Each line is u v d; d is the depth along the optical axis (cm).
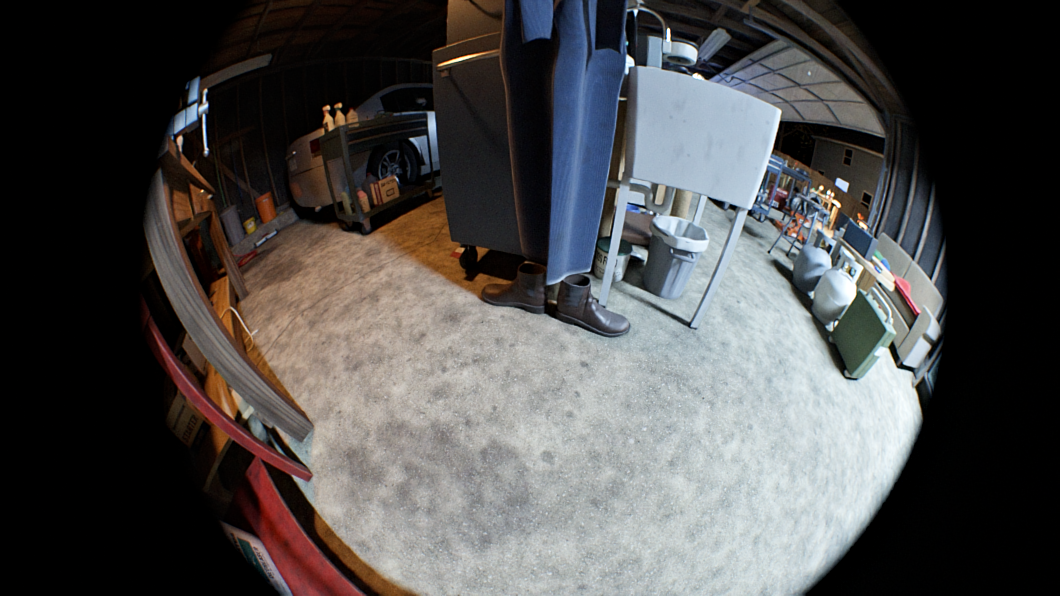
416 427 53.7
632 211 182.0
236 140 92.6
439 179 294.7
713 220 199.0
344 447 43.1
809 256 95.4
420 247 135.8
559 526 35.9
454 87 64.7
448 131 75.8
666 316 92.1
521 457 50.3
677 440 51.3
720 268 69.6
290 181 154.7
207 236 68.1
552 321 90.0
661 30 327.7
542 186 72.7
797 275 107.7
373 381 63.2
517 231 91.1
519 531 34.7
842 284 64.0
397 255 128.3
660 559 25.3
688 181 59.2
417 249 133.8
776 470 34.0
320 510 24.6
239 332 46.8
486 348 78.7
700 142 51.0
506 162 76.4
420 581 19.3
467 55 56.3
